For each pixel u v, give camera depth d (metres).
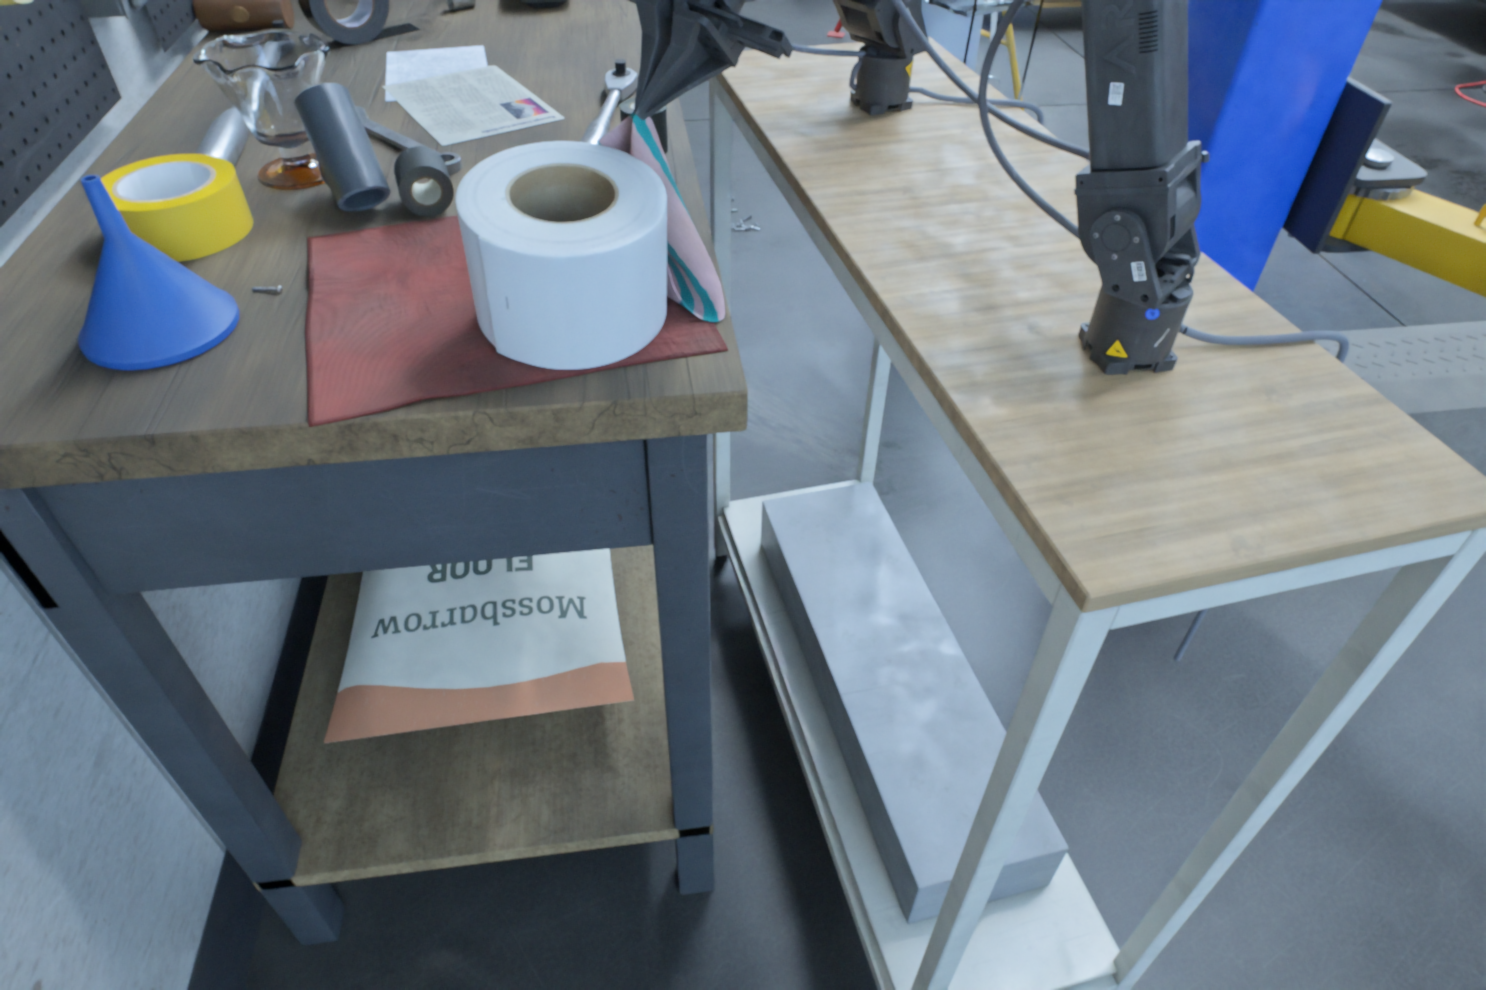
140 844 1.012
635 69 1.208
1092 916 1.156
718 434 1.567
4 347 0.731
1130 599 0.531
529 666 1.257
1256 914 1.308
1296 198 1.789
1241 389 0.663
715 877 1.337
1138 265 0.611
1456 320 2.459
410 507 0.771
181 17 1.227
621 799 1.214
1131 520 0.563
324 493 0.749
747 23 0.682
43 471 0.662
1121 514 0.567
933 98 1.057
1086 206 0.623
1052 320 0.726
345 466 0.733
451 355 0.729
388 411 0.678
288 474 0.731
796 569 1.441
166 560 0.774
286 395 0.690
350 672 1.259
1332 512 0.571
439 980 1.230
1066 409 0.643
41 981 0.837
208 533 0.760
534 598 1.314
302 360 0.723
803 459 2.013
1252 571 0.545
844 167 0.928
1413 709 1.562
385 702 1.225
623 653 1.306
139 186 0.858
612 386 0.703
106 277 0.695
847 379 2.230
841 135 0.987
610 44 1.279
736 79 1.106
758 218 2.834
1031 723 0.612
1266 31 1.538
